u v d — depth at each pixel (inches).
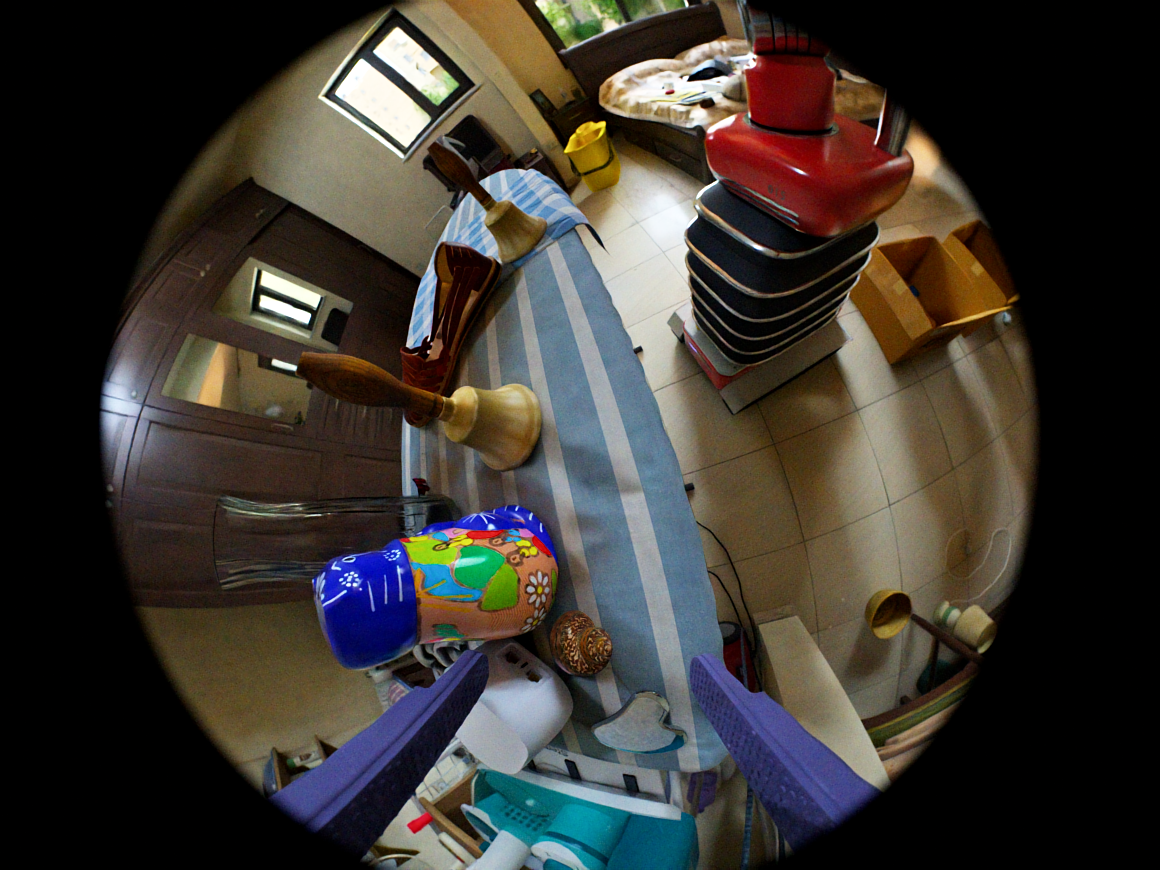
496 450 7.26
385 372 4.49
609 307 7.12
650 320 43.55
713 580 31.24
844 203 5.31
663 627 4.79
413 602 3.60
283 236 35.73
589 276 7.72
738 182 9.88
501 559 5.12
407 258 80.41
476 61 20.09
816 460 26.39
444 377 10.72
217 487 20.72
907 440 18.10
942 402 14.08
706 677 2.97
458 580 4.36
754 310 16.89
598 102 47.46
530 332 8.64
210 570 14.85
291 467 36.93
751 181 8.89
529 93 43.77
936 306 12.37
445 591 4.10
